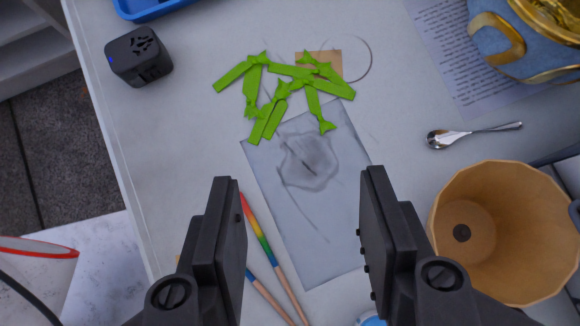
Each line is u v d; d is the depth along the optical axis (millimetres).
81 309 599
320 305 513
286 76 577
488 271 473
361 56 578
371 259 117
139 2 608
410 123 555
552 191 412
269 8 600
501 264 474
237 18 599
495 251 501
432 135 545
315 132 558
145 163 562
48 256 435
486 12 441
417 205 532
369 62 575
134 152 566
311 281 519
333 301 513
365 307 510
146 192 553
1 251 412
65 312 599
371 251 116
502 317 85
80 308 599
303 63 577
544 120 546
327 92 569
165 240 539
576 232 398
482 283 445
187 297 91
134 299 598
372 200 110
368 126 557
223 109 572
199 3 607
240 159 556
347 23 589
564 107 548
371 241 115
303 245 529
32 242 493
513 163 413
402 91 564
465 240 511
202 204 546
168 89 582
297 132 559
